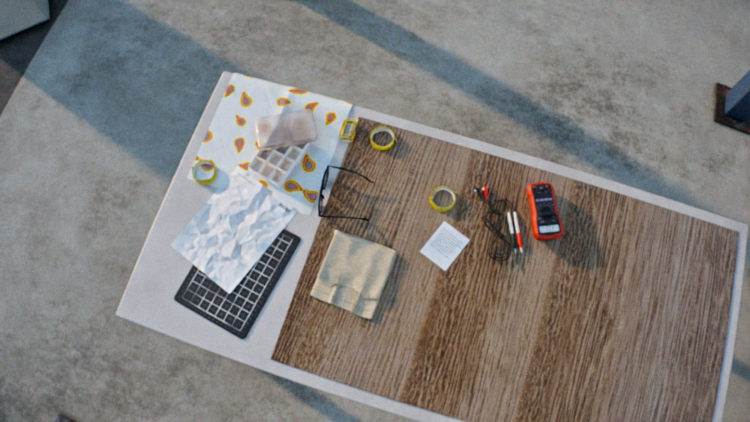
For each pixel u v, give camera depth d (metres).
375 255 1.462
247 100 1.621
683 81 2.535
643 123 2.458
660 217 1.510
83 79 2.527
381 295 1.441
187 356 2.127
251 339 1.406
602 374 1.375
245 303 1.432
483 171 1.551
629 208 1.518
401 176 1.545
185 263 1.467
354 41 2.583
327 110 1.607
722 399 1.350
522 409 1.350
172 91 2.500
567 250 1.480
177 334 1.407
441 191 1.531
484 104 2.479
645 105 2.488
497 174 1.548
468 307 1.432
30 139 2.427
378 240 1.487
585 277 1.456
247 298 1.437
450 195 1.528
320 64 2.542
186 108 2.471
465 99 2.487
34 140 2.425
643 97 2.502
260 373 2.110
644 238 1.490
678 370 1.375
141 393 2.077
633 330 1.410
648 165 2.391
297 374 1.379
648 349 1.394
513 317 1.423
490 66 2.543
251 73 2.528
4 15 2.442
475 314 1.426
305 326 1.415
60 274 2.225
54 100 2.492
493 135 2.431
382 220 1.505
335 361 1.388
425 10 2.642
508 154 1.570
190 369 2.111
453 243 1.485
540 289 1.446
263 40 2.586
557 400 1.356
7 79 2.536
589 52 2.576
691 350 1.391
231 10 2.644
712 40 2.619
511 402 1.355
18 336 2.137
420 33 2.598
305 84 2.508
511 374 1.377
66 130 2.440
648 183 2.364
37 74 2.541
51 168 2.379
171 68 2.540
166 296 1.438
